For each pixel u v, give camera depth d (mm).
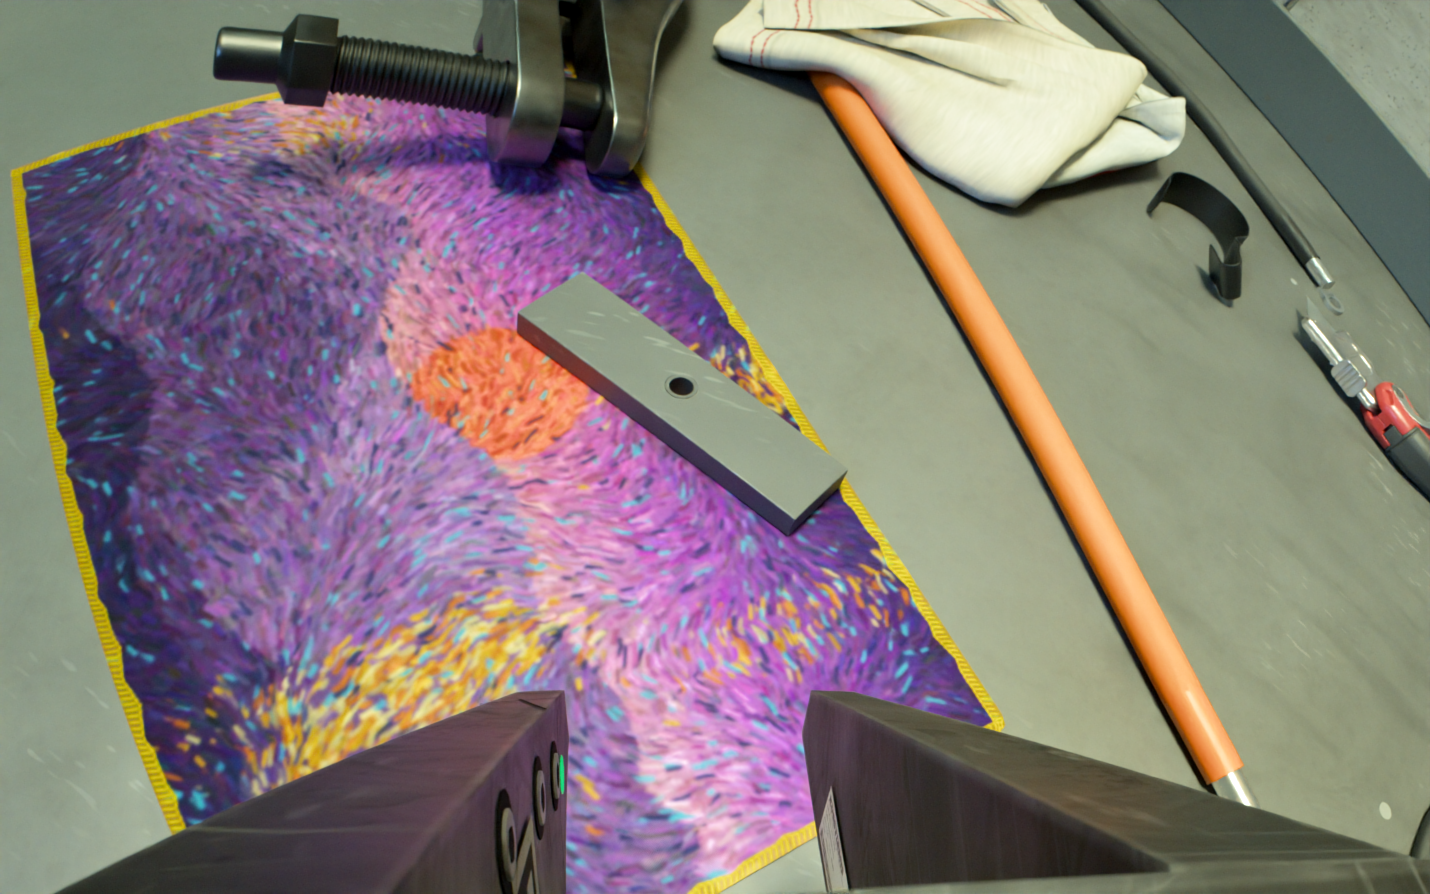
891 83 248
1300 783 296
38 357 115
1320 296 403
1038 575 258
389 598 161
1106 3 398
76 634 121
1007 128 271
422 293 173
